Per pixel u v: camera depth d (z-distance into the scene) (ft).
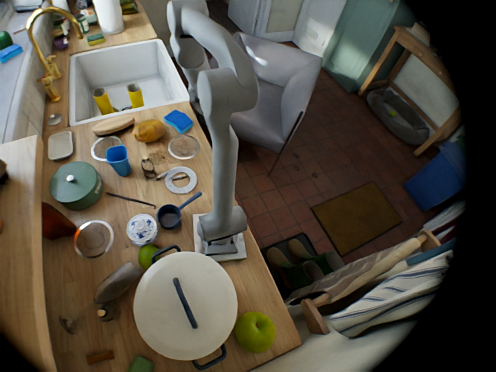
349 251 5.003
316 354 1.392
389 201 5.783
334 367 1.072
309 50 9.438
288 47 5.331
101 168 2.581
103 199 2.372
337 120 7.406
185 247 2.136
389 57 7.281
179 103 3.222
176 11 1.299
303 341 1.800
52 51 3.956
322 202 5.673
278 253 4.802
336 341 1.455
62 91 3.309
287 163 6.349
